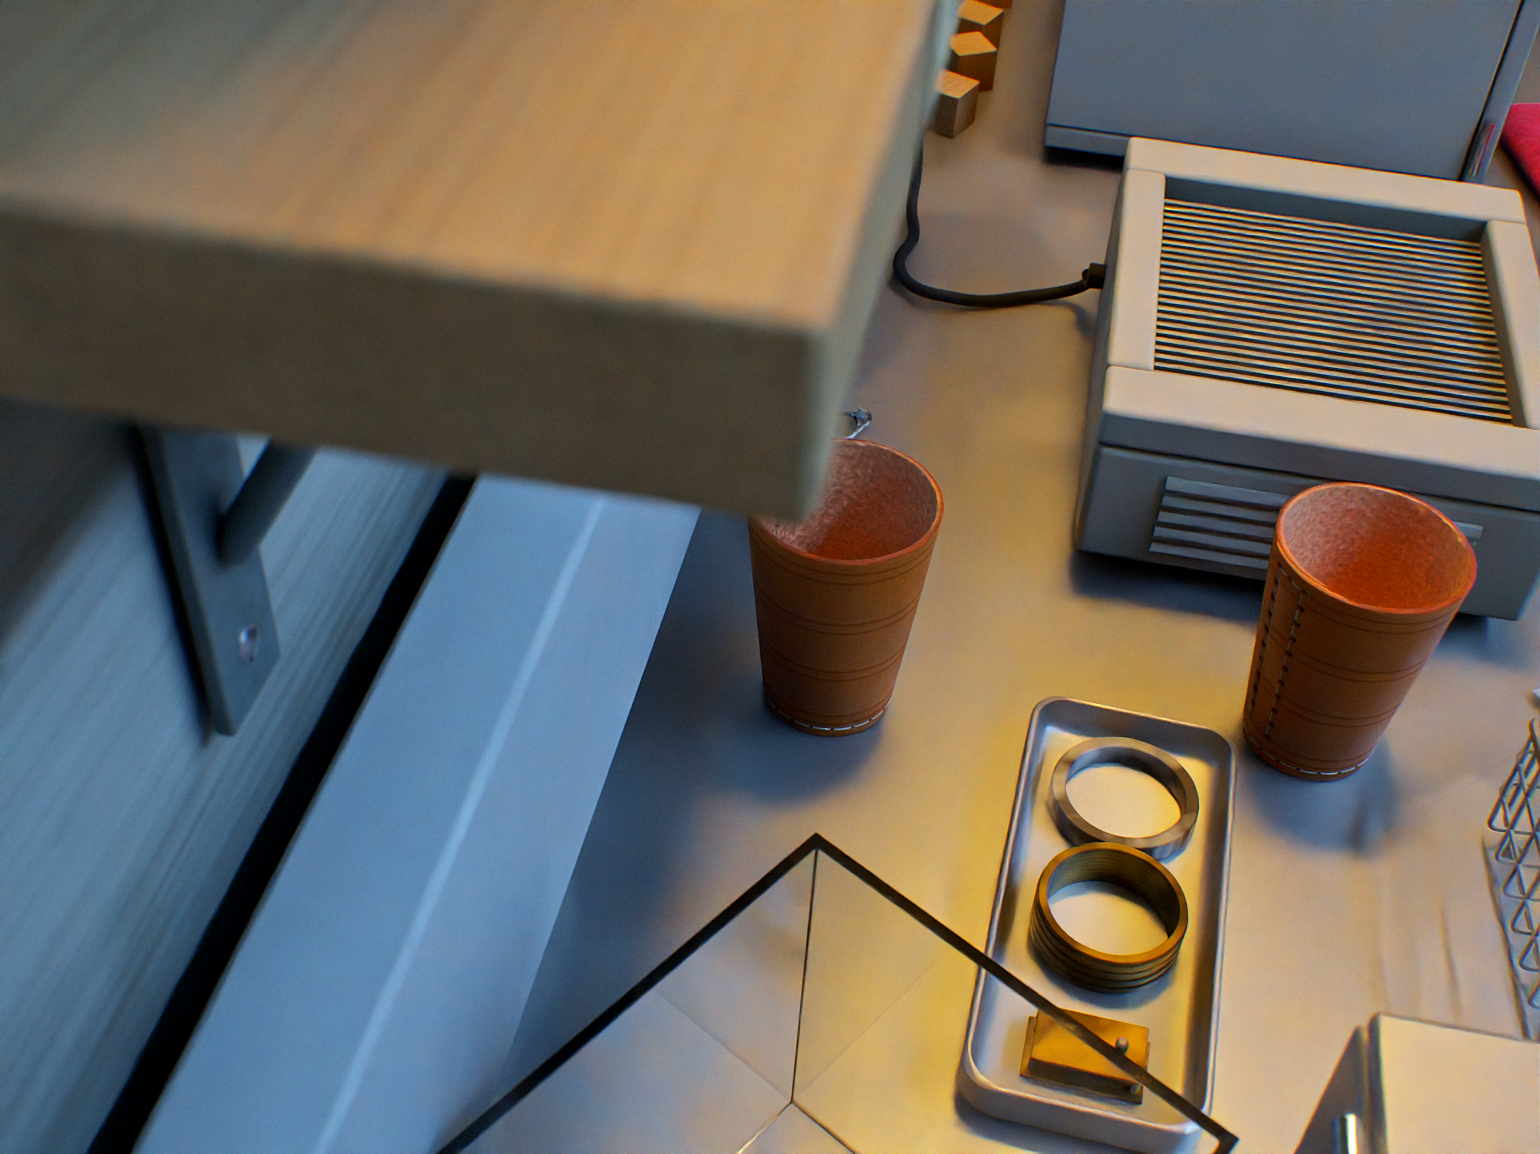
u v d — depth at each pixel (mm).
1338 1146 300
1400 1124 301
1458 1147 298
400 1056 348
